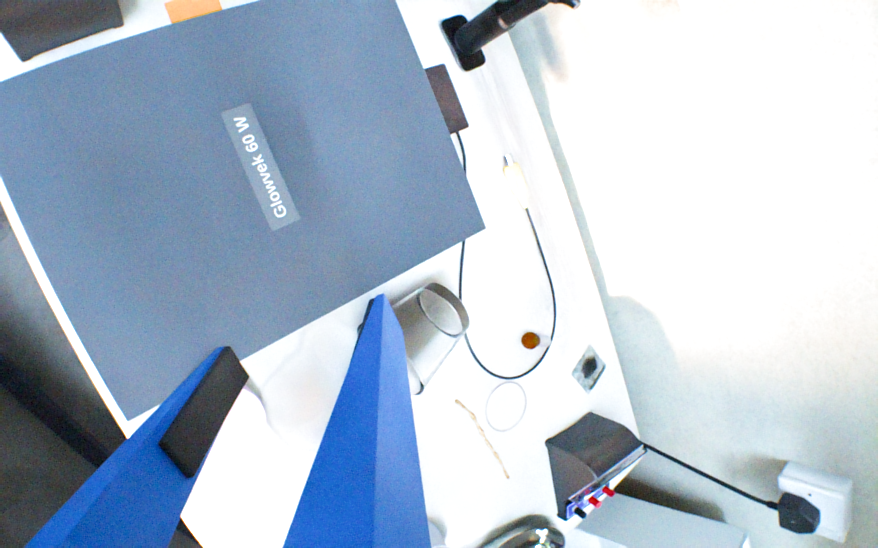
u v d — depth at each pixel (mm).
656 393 691
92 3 314
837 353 425
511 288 588
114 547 61
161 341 381
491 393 575
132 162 368
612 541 675
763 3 352
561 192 630
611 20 486
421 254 504
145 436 76
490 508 578
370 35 472
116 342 363
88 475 916
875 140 325
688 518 651
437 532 510
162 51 376
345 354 483
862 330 394
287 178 435
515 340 593
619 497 754
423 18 523
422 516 58
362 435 56
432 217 510
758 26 365
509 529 595
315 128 447
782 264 444
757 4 357
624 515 713
